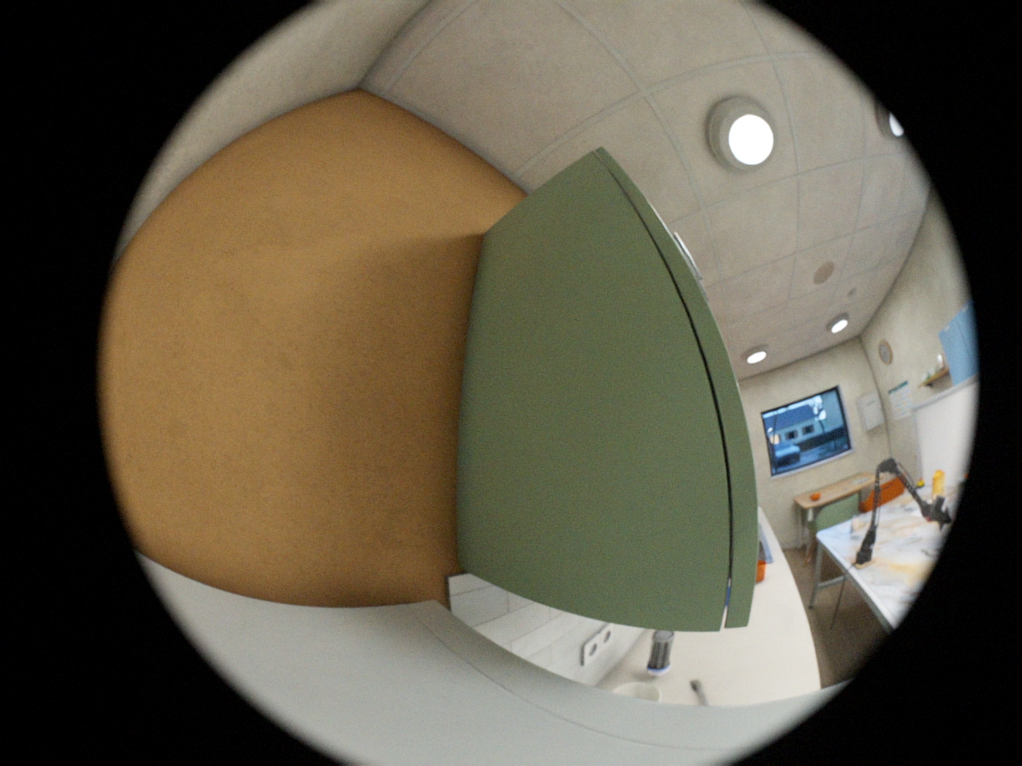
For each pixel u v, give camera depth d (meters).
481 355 0.351
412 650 0.091
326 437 0.205
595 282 0.243
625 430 0.180
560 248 0.301
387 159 0.343
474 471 0.290
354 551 0.180
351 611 0.115
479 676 0.077
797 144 0.303
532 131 0.565
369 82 0.264
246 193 0.119
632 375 0.189
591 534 0.169
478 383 0.336
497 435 0.279
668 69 0.274
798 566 1.105
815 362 2.023
